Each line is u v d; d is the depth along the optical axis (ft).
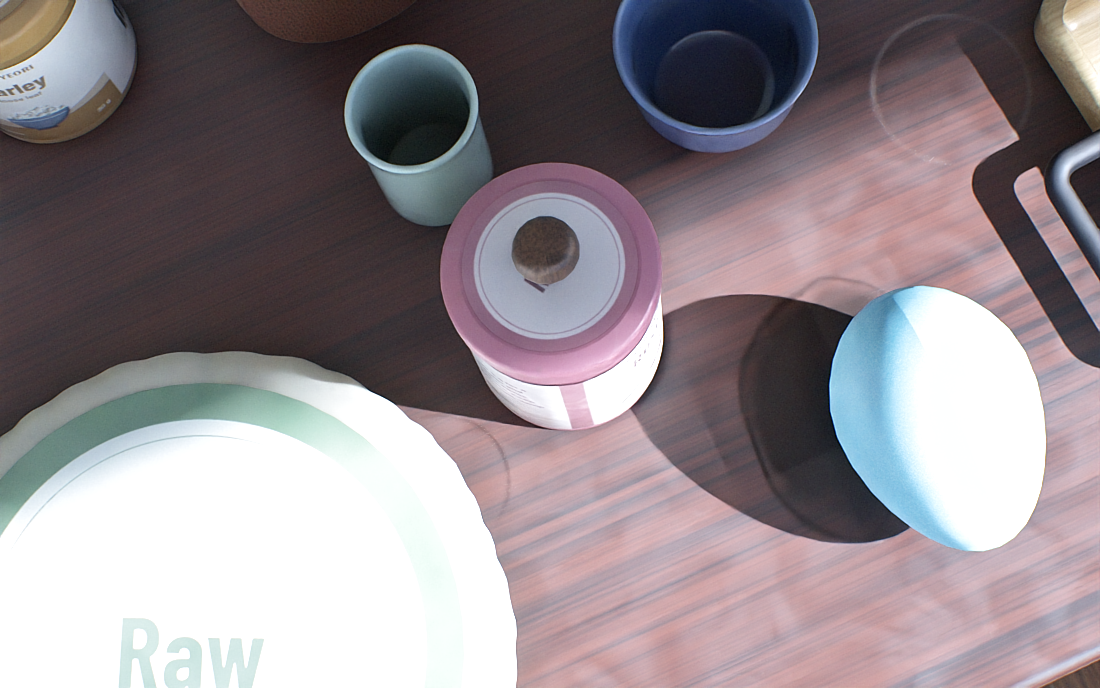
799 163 1.897
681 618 1.794
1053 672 1.753
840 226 1.877
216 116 1.965
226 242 1.929
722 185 1.898
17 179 1.968
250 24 1.988
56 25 1.772
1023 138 1.883
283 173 1.943
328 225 1.924
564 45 1.951
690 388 1.849
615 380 1.698
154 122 1.970
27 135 1.944
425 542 1.747
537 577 1.816
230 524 1.767
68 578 1.767
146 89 1.980
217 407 1.796
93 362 1.910
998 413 1.632
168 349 1.906
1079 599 1.766
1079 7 1.876
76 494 1.787
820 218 1.881
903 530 1.797
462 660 1.717
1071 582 1.770
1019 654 1.758
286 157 1.947
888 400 1.647
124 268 1.932
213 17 1.994
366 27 1.914
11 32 1.725
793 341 1.850
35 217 1.955
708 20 1.903
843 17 1.932
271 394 1.795
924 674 1.761
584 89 1.937
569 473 1.839
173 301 1.918
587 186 1.634
